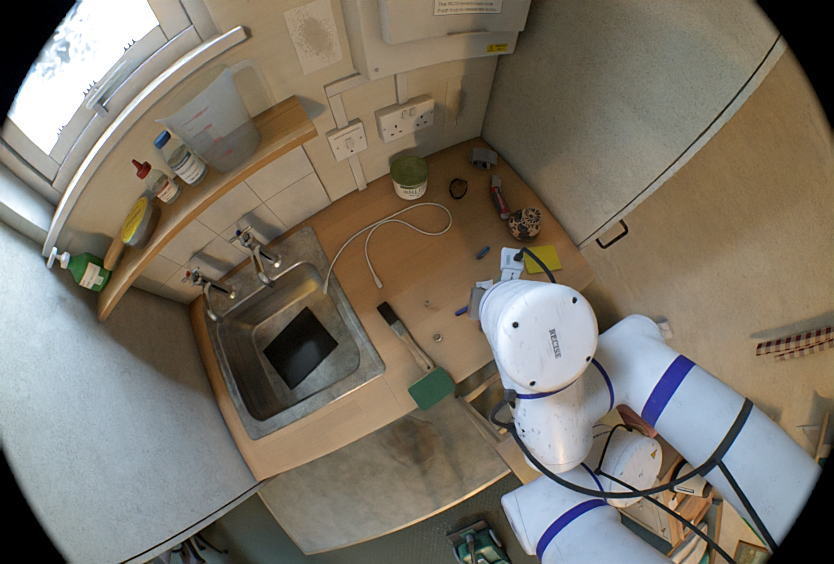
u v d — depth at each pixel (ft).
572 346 0.624
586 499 0.873
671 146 0.836
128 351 1.055
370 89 1.434
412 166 2.090
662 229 2.240
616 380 0.763
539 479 1.259
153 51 0.416
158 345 1.426
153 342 1.378
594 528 0.656
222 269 2.067
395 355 1.948
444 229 2.223
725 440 0.276
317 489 4.021
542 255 2.143
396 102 1.645
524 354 0.645
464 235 2.206
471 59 1.507
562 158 1.756
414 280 2.104
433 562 3.476
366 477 4.132
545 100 1.508
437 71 1.520
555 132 1.646
